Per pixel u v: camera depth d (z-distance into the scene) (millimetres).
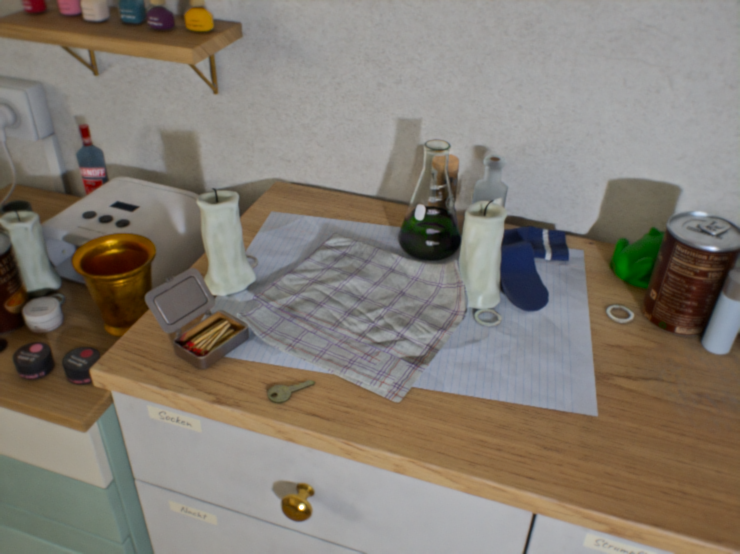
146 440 757
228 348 716
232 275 788
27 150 1201
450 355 725
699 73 787
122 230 935
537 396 678
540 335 754
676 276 726
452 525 663
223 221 754
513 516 627
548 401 673
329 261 854
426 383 690
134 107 1075
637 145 854
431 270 830
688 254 707
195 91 1023
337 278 825
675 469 610
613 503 579
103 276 817
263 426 654
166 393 676
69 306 941
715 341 729
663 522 565
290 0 899
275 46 941
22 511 973
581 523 583
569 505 578
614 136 857
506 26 828
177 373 695
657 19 772
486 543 661
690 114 814
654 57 794
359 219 949
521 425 648
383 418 651
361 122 961
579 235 946
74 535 960
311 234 913
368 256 862
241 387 681
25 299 901
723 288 707
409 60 890
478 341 744
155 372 695
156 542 877
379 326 754
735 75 776
